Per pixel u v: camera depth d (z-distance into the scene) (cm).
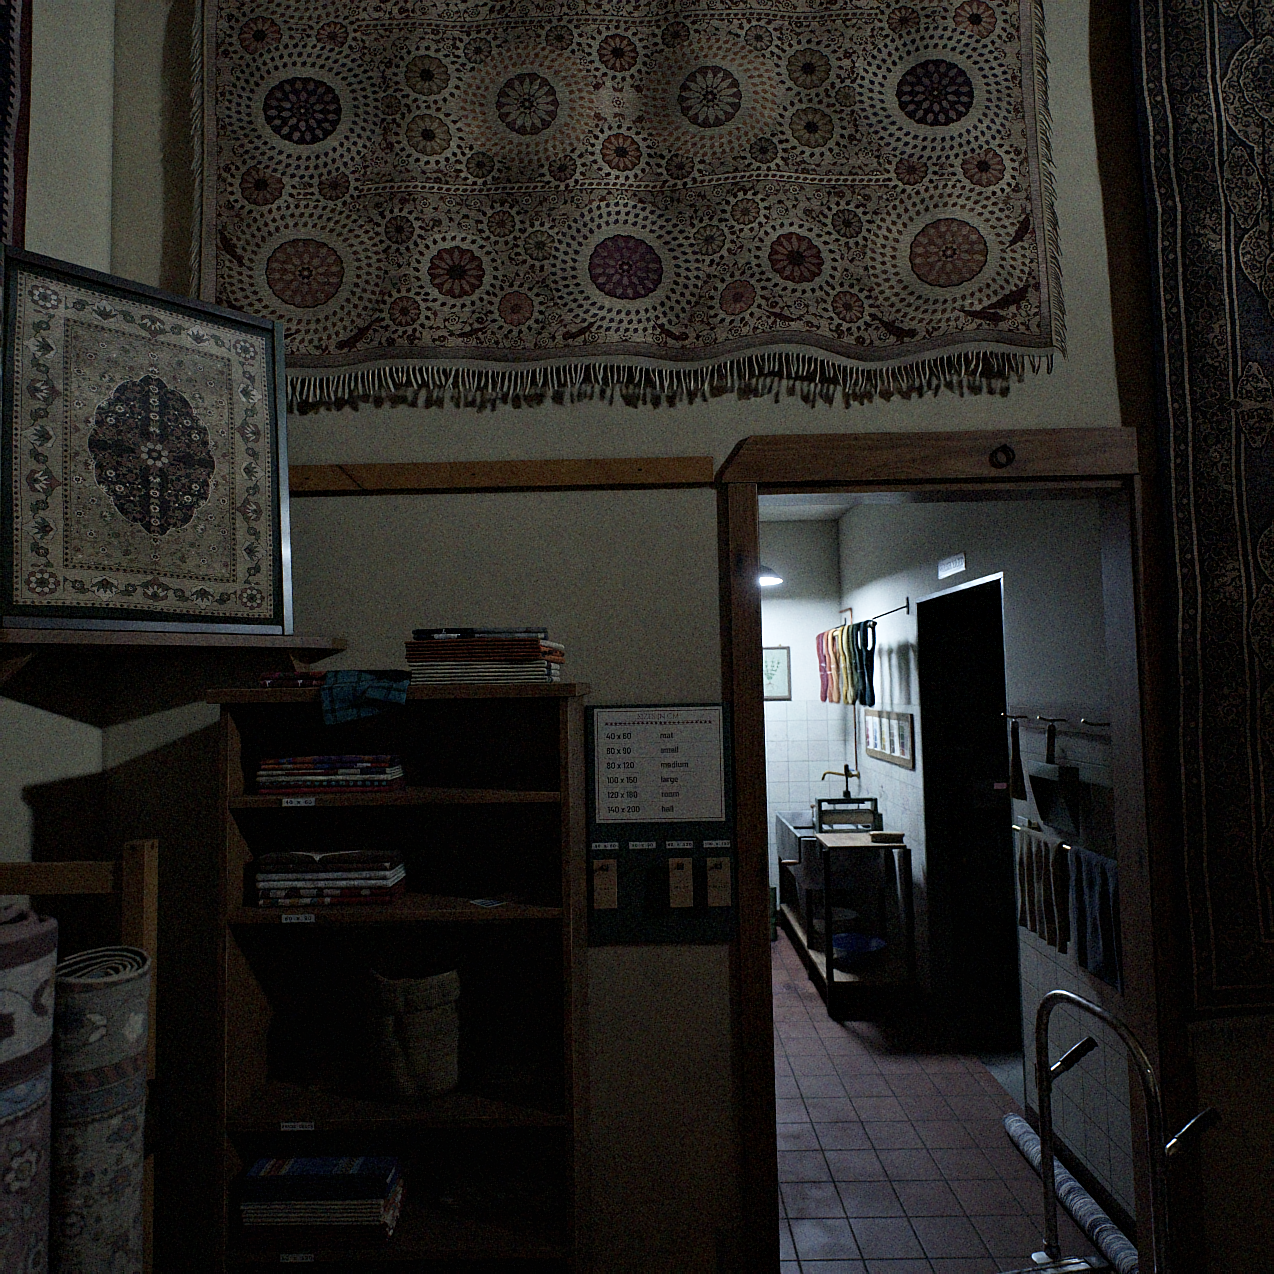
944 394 225.3
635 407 225.7
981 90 224.4
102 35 227.9
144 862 162.8
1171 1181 211.6
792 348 220.3
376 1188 169.3
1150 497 221.4
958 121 223.5
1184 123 221.8
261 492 209.1
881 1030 422.2
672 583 222.9
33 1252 80.6
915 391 225.4
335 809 214.4
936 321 220.7
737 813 217.5
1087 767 275.2
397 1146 180.0
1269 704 214.1
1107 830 264.0
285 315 222.7
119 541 185.0
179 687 222.3
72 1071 87.9
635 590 222.9
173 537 193.1
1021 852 305.2
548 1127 200.2
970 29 225.3
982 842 455.0
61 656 207.0
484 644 176.5
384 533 224.3
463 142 225.4
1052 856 279.6
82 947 212.4
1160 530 220.9
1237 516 217.4
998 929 555.8
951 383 225.4
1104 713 260.3
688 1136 214.6
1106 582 234.8
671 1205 213.6
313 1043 206.9
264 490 209.7
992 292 220.6
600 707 219.3
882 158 223.6
